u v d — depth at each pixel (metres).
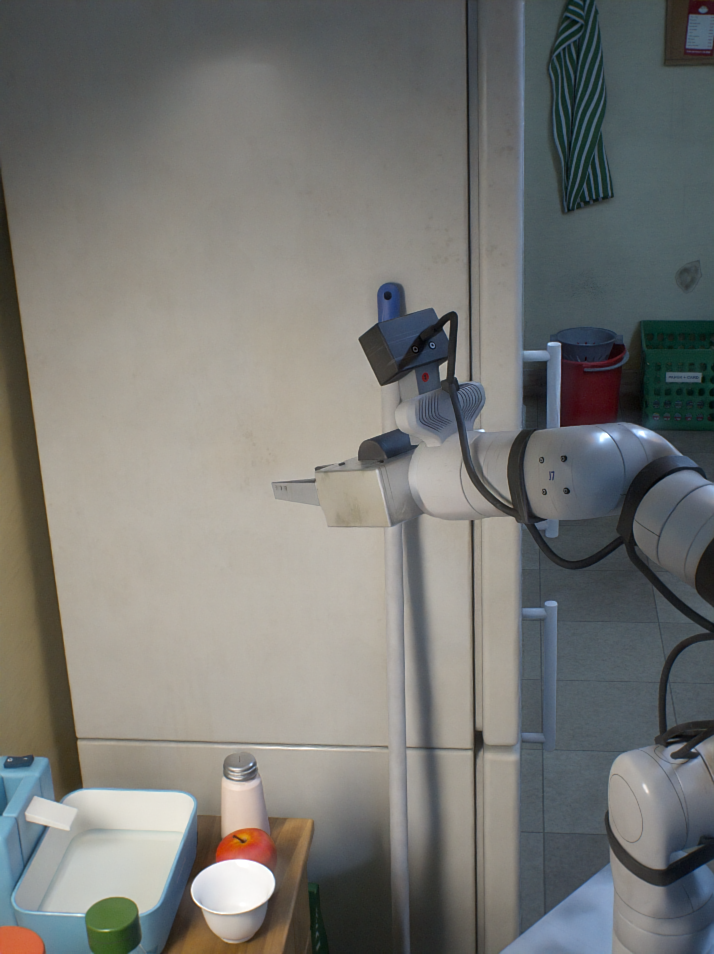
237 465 1.835
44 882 1.548
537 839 2.871
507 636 1.886
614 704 3.334
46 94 1.681
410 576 1.868
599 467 1.024
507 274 1.701
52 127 1.695
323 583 1.886
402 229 1.695
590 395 4.942
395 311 1.709
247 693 1.964
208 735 1.997
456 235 1.690
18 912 1.448
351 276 1.724
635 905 1.247
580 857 2.812
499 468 1.108
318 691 1.950
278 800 2.026
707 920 1.251
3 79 1.680
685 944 1.249
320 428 1.803
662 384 4.931
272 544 1.873
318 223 1.703
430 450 1.180
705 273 5.170
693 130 4.985
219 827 1.685
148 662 1.962
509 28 1.595
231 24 1.627
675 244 5.142
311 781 2.007
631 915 1.257
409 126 1.648
